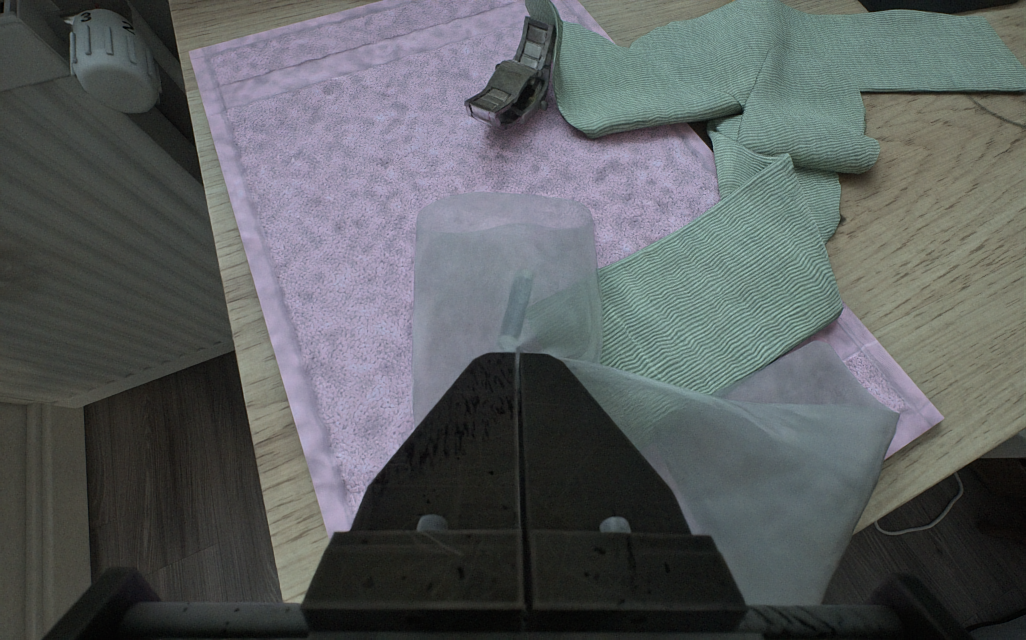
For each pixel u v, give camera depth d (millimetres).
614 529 70
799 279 195
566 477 87
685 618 60
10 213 407
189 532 808
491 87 229
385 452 171
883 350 196
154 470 850
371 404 179
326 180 225
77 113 361
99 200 437
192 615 65
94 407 896
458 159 234
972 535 849
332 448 171
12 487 724
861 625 68
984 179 245
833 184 236
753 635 62
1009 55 286
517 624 60
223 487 841
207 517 819
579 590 60
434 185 226
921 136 258
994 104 271
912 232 229
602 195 227
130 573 65
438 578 61
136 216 469
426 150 236
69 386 695
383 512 78
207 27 278
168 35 412
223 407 904
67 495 780
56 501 757
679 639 61
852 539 839
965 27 298
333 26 276
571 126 247
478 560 64
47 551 717
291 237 210
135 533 805
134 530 807
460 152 236
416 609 57
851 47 285
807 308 193
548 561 64
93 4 325
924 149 254
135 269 538
